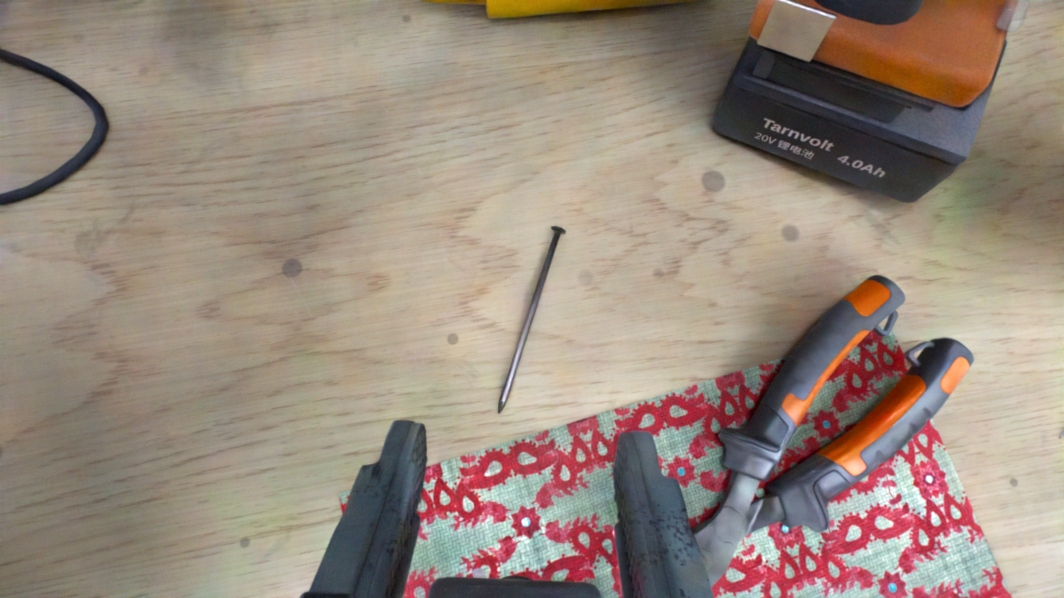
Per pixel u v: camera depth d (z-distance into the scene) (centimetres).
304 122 31.1
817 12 22.3
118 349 27.7
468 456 27.1
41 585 25.0
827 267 30.5
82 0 32.2
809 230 31.0
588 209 30.7
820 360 26.5
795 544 26.9
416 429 18.6
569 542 26.4
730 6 34.3
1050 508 28.0
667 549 14.6
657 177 31.3
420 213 30.1
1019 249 31.4
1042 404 29.3
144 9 32.3
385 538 14.6
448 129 31.4
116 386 27.2
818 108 26.8
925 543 27.2
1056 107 33.7
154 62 31.5
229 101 31.2
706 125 32.3
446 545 26.1
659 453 27.6
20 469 26.1
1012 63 34.3
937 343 27.1
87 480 26.2
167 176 29.9
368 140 31.0
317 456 26.9
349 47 32.4
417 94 31.8
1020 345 30.0
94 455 26.4
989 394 29.3
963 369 26.5
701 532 25.6
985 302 30.5
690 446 27.8
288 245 29.4
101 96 30.9
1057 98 33.9
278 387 27.6
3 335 27.6
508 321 29.0
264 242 29.3
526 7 31.7
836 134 27.6
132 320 28.0
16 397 26.9
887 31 23.0
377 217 30.0
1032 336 30.2
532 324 29.0
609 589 26.0
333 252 29.4
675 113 32.4
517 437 27.6
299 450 26.9
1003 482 28.2
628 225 30.6
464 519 26.4
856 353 29.3
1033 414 29.1
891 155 27.2
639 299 29.6
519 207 30.5
